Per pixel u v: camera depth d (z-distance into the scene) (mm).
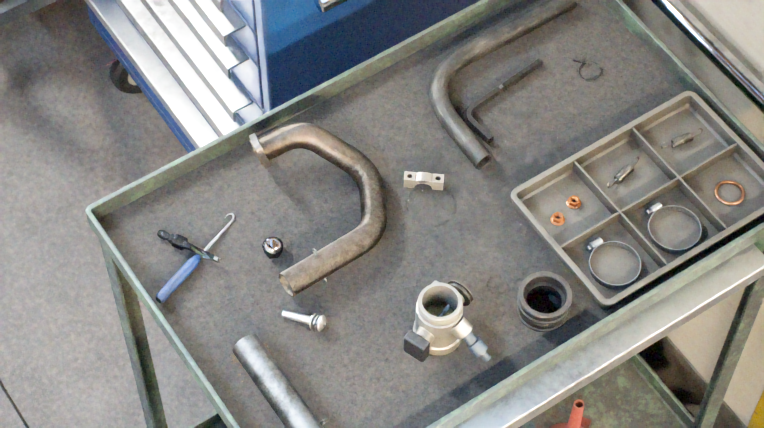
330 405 1826
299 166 1999
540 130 2030
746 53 2083
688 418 2535
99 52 3108
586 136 2025
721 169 1994
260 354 1823
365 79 2071
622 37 2109
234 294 1902
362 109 2046
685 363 2657
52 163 2971
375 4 2229
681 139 2006
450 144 2018
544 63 2086
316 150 1963
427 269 1922
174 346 1858
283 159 2005
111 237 1943
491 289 1907
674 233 1945
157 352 2765
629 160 2001
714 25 2115
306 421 1779
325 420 1817
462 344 1868
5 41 3120
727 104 2179
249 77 2280
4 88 3061
